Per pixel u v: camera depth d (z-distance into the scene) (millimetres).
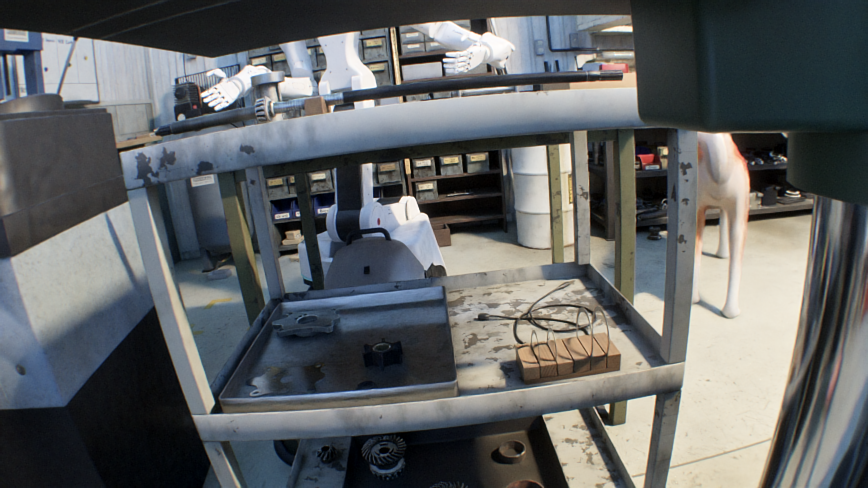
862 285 175
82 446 685
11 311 602
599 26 2753
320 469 995
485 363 737
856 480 195
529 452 992
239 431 599
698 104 145
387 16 245
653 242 2789
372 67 2918
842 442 194
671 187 553
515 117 503
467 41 1763
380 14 237
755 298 1909
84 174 833
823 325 198
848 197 163
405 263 1597
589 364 664
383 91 830
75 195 785
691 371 1481
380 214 1984
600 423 1015
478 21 3123
